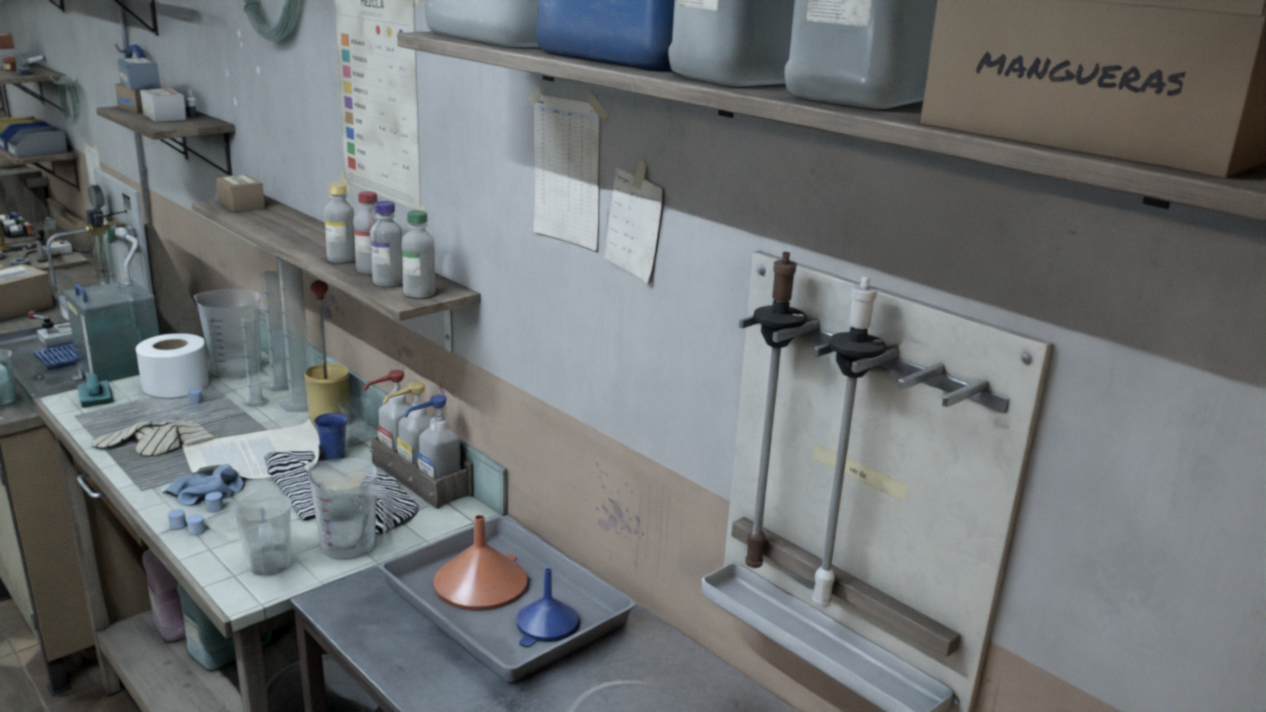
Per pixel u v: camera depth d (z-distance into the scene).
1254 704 1.061
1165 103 0.799
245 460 2.228
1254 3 0.739
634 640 1.703
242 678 1.811
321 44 2.195
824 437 1.393
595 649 1.679
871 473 1.348
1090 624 1.181
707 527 1.636
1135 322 1.064
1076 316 1.110
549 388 1.867
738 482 1.538
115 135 3.351
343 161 2.242
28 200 4.095
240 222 2.346
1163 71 0.794
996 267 1.166
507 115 1.772
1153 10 0.788
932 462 1.273
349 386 2.396
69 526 2.671
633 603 1.728
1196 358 1.027
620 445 1.752
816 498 1.430
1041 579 1.215
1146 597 1.123
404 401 2.181
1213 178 0.780
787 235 1.380
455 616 1.740
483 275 1.940
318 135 2.300
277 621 1.804
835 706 1.518
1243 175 0.795
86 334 2.589
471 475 2.110
